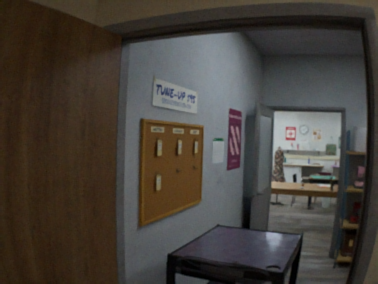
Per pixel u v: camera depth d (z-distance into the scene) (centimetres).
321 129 996.9
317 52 403.2
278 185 607.8
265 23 108.2
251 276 132.9
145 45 174.3
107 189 124.3
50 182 97.2
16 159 84.4
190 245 167.7
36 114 91.1
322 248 445.8
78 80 107.2
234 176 333.0
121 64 134.5
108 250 124.6
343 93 397.9
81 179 110.7
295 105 426.5
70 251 104.6
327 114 988.1
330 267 365.6
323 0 95.0
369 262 86.9
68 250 103.7
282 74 433.4
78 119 108.5
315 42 359.9
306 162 1018.0
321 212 694.0
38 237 91.3
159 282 197.0
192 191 235.3
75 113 107.0
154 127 184.4
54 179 98.8
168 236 206.9
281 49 408.1
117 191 135.6
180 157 215.8
